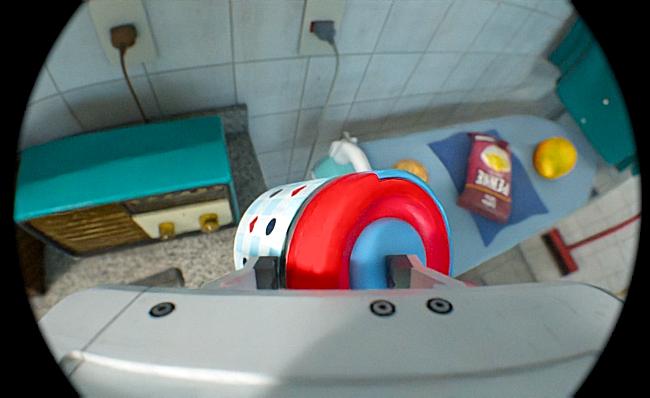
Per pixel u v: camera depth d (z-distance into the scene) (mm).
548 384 53
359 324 76
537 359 59
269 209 183
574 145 929
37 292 367
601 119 673
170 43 401
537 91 1063
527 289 87
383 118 836
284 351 67
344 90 659
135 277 444
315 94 635
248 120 629
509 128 862
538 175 792
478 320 75
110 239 415
